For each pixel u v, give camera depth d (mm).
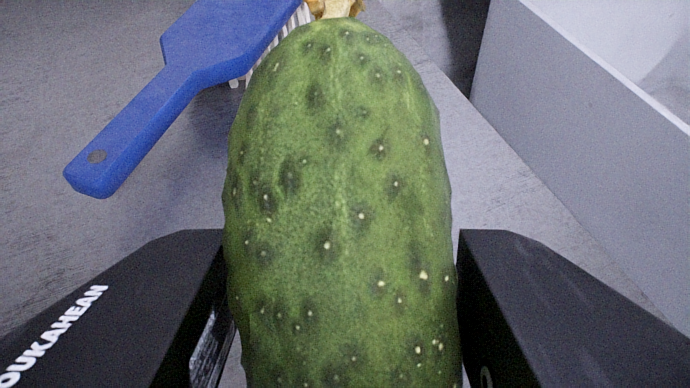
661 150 382
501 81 545
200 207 258
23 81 320
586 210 490
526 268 81
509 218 257
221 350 89
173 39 287
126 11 376
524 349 62
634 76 802
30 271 232
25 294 225
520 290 75
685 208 381
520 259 84
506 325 68
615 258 477
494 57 542
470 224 254
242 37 290
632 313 70
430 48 747
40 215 253
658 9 686
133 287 77
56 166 274
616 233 462
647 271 443
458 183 272
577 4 601
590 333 66
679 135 363
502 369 70
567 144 481
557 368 59
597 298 73
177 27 295
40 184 266
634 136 401
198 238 92
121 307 72
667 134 372
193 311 73
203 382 78
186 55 278
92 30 359
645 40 733
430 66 339
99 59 337
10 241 243
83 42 349
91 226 249
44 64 332
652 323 68
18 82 320
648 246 431
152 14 374
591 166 461
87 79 323
